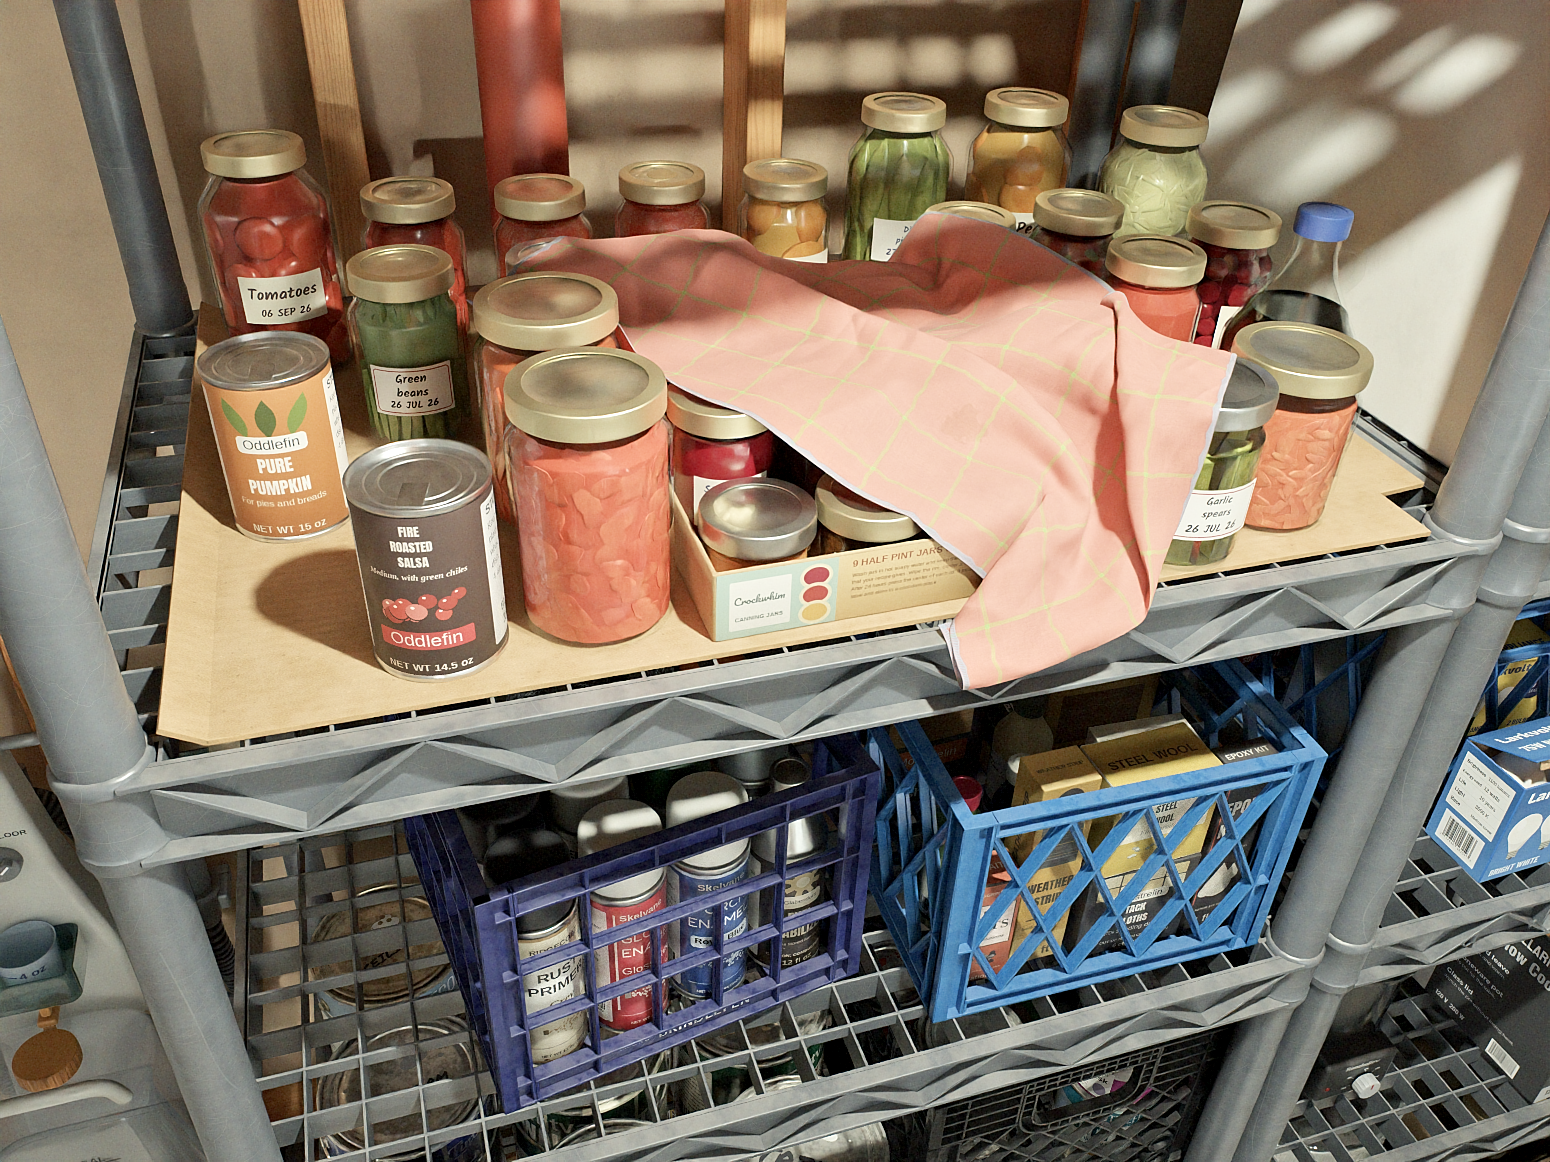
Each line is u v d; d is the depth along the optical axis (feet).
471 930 3.057
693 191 3.391
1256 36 3.643
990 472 2.573
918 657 2.542
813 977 3.558
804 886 3.359
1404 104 3.172
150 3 3.772
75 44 3.095
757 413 2.514
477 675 2.355
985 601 2.498
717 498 2.510
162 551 2.673
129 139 3.243
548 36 3.617
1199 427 2.486
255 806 2.240
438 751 2.322
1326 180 3.430
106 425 4.421
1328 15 3.385
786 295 2.835
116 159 3.252
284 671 2.346
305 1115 3.190
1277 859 3.507
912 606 2.569
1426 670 3.070
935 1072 3.458
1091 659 2.723
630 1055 3.347
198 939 2.410
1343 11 3.336
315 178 4.182
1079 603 2.592
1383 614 2.925
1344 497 2.983
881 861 3.724
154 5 3.778
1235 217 3.304
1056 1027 3.471
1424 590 2.940
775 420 2.517
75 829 2.161
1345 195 3.371
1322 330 2.802
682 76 4.358
